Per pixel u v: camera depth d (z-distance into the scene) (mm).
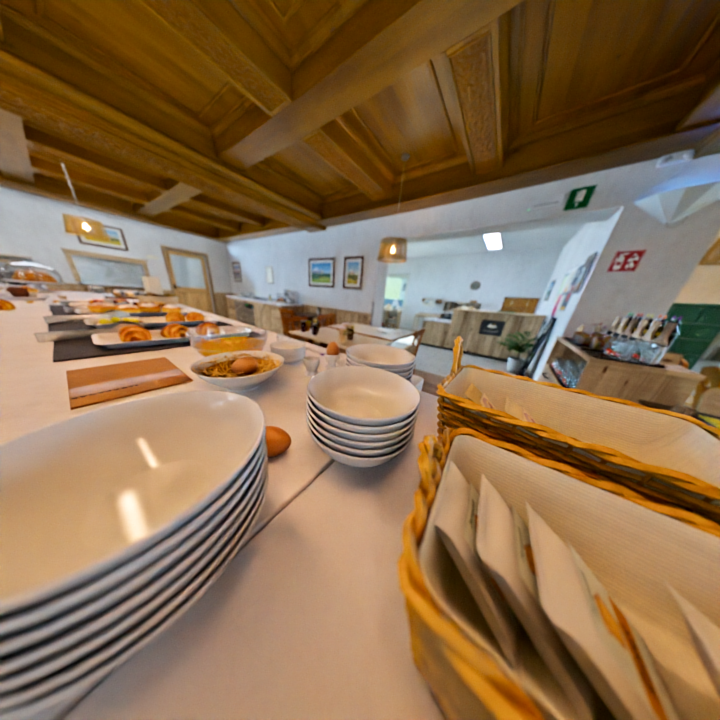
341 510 231
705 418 1163
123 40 1664
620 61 1552
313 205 3778
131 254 5565
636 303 2185
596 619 123
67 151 2954
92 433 176
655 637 164
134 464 182
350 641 151
